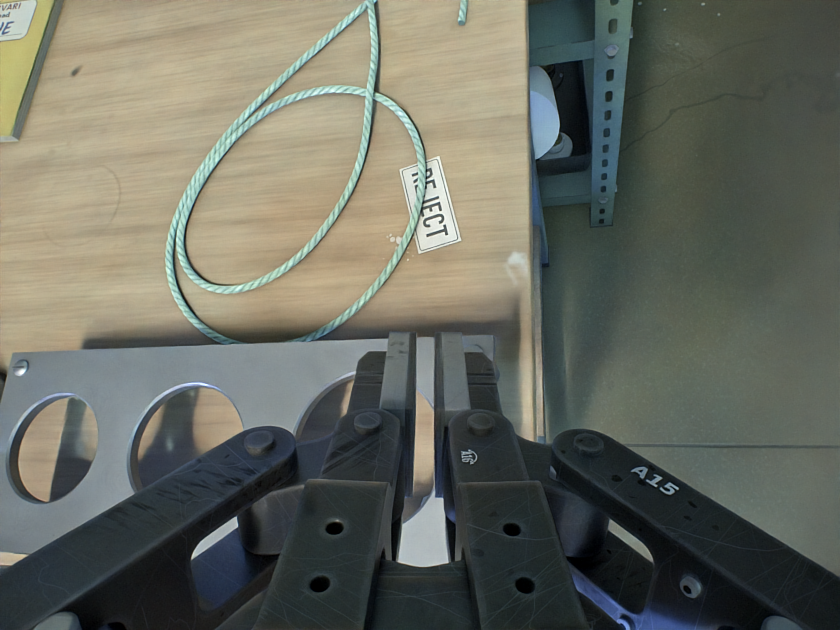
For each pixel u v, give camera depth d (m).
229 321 0.311
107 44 0.395
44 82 0.399
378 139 0.322
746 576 0.080
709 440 0.972
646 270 1.077
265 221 0.324
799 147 1.076
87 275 0.342
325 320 0.298
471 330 0.278
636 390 1.021
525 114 0.305
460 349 0.139
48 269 0.351
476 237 0.291
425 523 0.222
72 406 0.319
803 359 0.974
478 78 0.318
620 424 1.012
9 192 0.377
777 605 0.076
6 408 0.284
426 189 0.305
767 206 1.059
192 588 0.091
